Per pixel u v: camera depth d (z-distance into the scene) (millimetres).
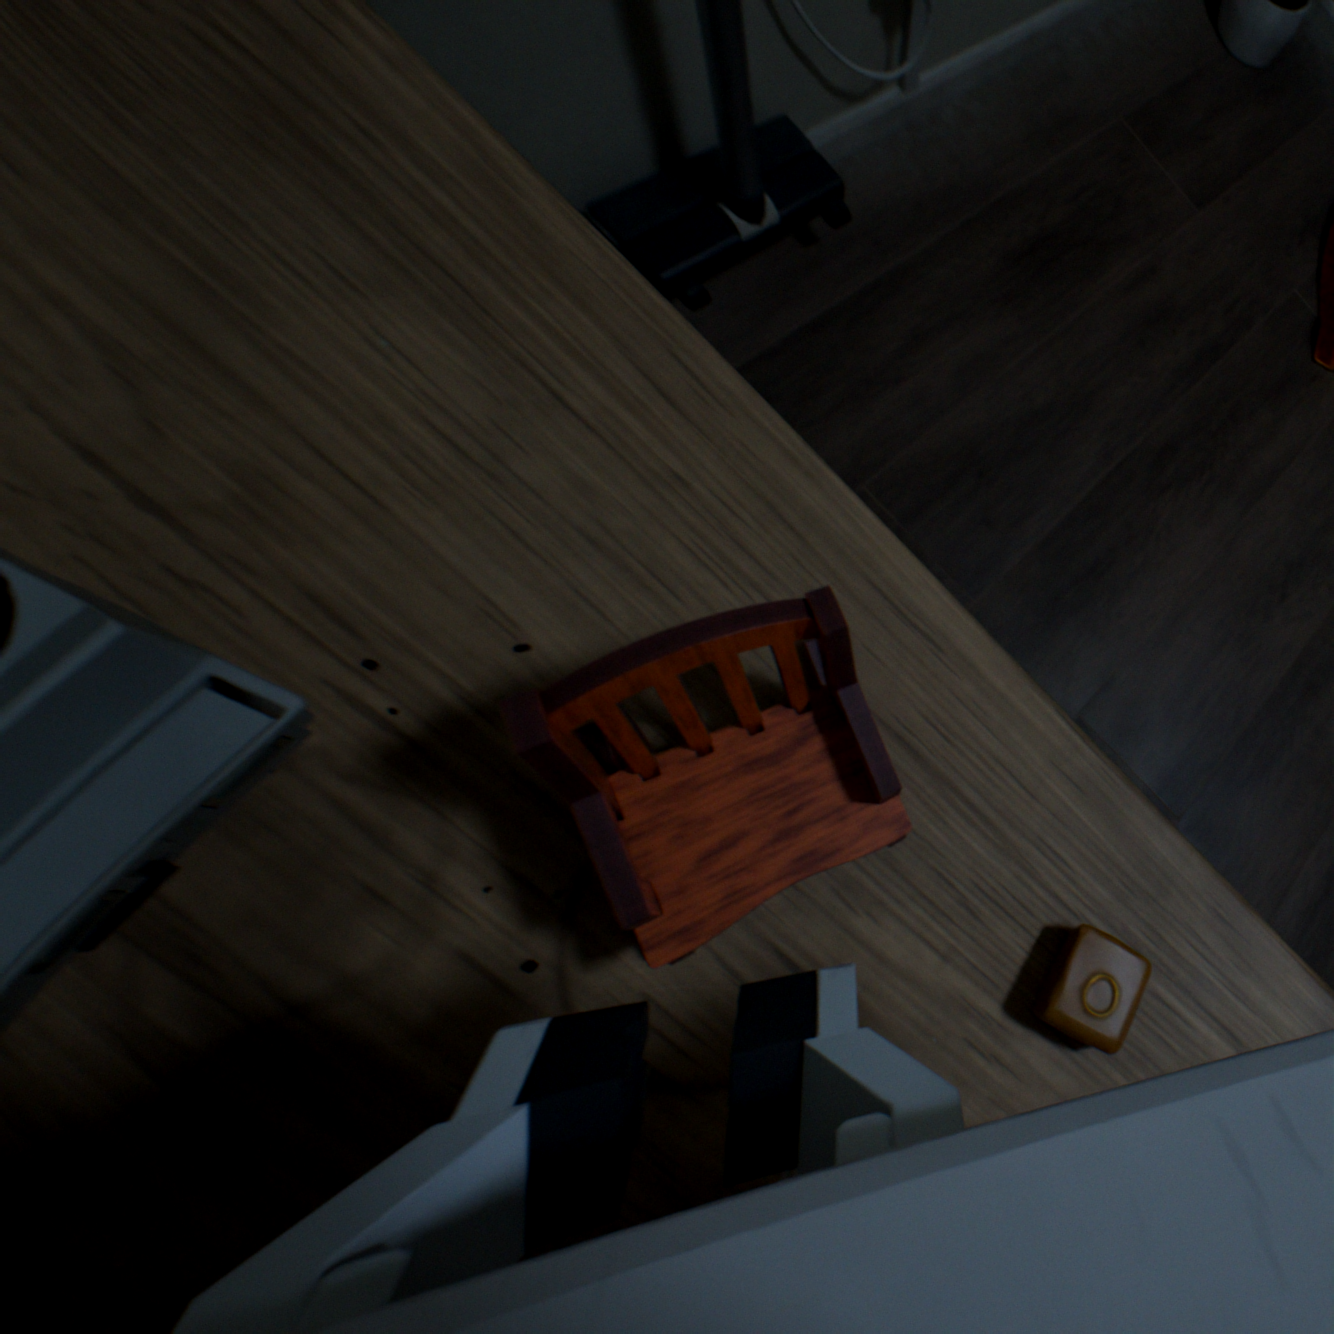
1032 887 246
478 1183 96
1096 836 259
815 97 1070
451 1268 94
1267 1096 104
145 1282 161
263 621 188
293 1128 173
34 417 180
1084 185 1359
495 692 201
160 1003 169
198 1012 171
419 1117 181
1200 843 1184
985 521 1150
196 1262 164
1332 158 1651
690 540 227
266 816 181
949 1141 92
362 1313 72
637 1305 73
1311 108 1657
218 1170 168
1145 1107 100
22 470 178
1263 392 1430
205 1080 170
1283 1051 113
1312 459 1445
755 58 952
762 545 234
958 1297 77
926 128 1250
